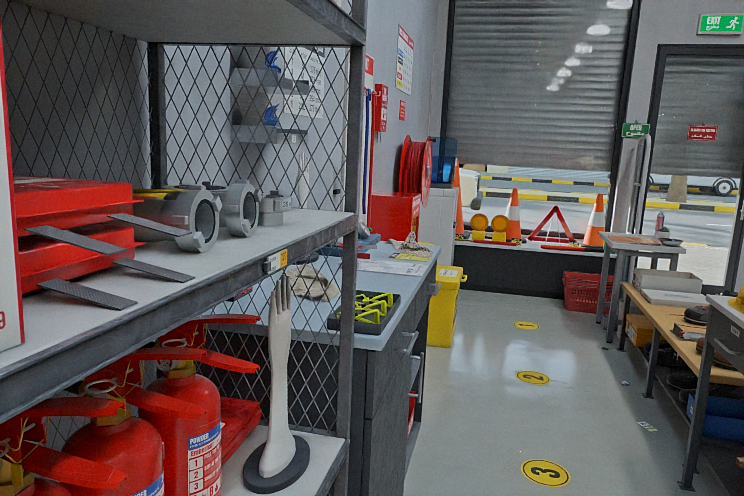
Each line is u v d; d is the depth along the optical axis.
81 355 0.380
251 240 0.746
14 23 0.848
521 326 4.213
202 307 0.534
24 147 0.885
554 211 5.164
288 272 1.656
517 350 3.711
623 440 2.614
